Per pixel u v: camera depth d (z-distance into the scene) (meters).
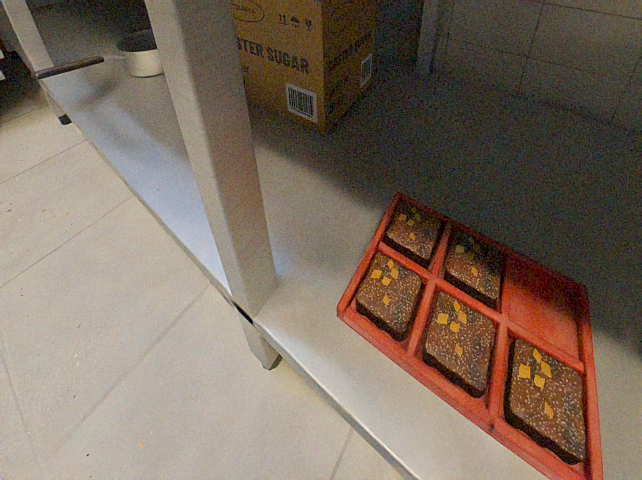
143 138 0.549
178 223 0.402
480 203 0.442
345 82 0.604
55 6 1.243
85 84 0.708
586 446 0.218
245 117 0.233
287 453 0.322
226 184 0.230
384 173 0.492
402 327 0.285
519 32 0.689
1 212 0.578
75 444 0.316
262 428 0.340
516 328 0.288
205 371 0.386
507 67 0.731
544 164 0.513
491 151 0.540
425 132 0.585
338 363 0.277
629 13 0.564
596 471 0.202
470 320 0.290
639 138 0.573
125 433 0.328
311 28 0.492
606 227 0.406
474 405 0.238
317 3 0.467
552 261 0.365
